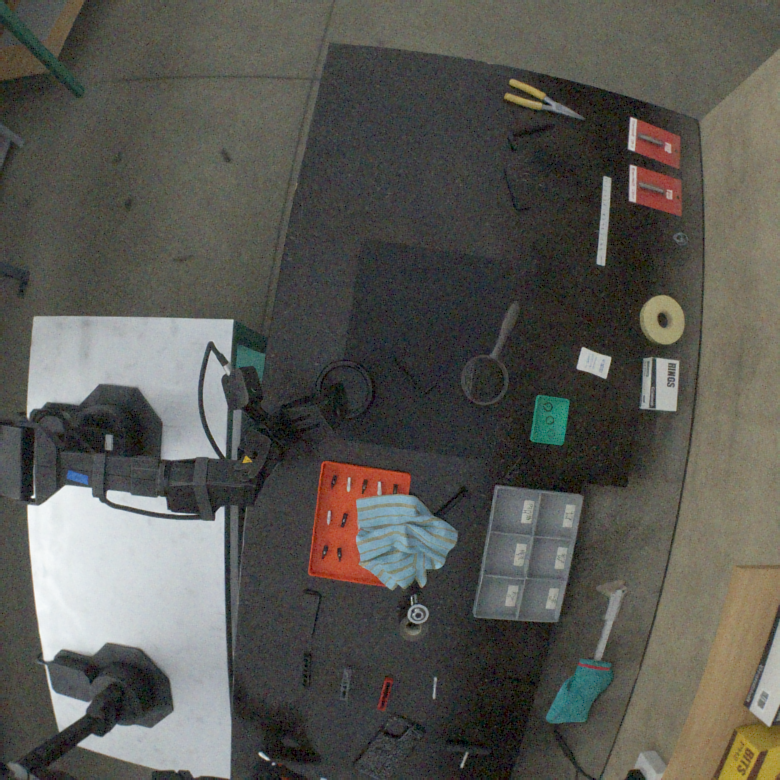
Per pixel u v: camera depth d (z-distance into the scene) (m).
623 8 1.814
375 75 0.984
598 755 0.956
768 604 0.448
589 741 0.957
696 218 0.983
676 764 0.445
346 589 0.962
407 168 0.980
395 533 0.941
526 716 0.958
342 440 0.968
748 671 0.447
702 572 0.841
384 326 0.969
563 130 0.984
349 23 1.801
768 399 0.736
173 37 1.796
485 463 0.969
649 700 0.890
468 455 0.965
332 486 0.958
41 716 1.729
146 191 1.780
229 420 1.037
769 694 0.408
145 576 1.016
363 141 0.981
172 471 0.640
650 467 0.971
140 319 1.027
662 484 0.970
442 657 0.960
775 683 0.406
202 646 1.013
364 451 0.968
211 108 1.789
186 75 1.792
